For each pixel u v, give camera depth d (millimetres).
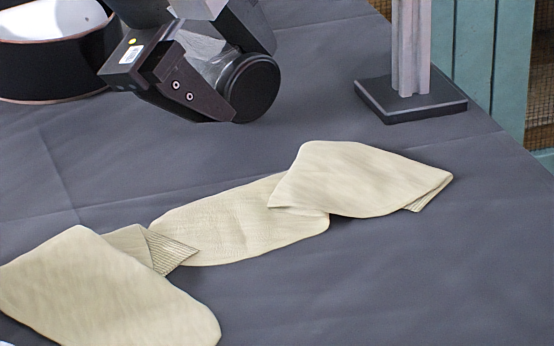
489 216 846
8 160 929
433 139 930
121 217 862
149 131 956
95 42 978
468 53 1497
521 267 798
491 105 1557
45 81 978
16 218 866
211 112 905
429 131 940
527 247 815
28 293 779
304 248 824
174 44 869
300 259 814
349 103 980
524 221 839
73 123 971
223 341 749
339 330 753
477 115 957
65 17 974
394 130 943
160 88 868
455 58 1497
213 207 863
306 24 1098
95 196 885
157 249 822
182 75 884
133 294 781
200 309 772
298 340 747
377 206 855
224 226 844
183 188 889
